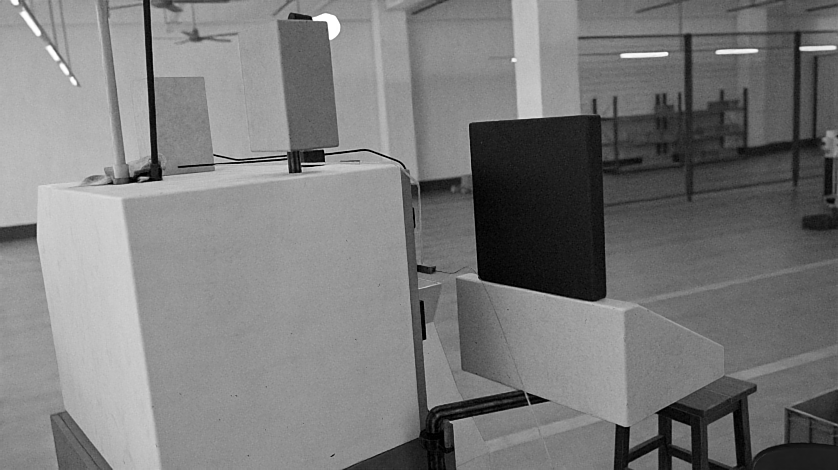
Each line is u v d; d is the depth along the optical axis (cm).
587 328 147.7
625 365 141.6
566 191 147.0
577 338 150.4
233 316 133.6
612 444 323.2
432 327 196.2
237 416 135.9
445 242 889.4
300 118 141.2
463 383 411.1
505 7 1547.7
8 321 642.9
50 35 1212.9
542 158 150.8
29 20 515.7
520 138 154.9
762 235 784.9
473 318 176.7
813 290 551.2
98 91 1253.0
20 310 683.8
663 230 861.2
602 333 144.8
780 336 451.5
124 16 1248.9
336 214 146.0
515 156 157.0
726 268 643.9
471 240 890.1
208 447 132.7
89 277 147.6
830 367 394.7
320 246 144.3
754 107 1832.7
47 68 1217.1
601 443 324.9
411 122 1454.5
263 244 136.3
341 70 1424.8
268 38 140.0
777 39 1892.6
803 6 1906.7
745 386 205.8
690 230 847.9
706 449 197.4
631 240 812.0
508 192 160.5
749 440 210.3
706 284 592.9
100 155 1266.9
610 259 718.4
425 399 168.2
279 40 137.1
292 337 142.0
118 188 143.4
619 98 1708.4
